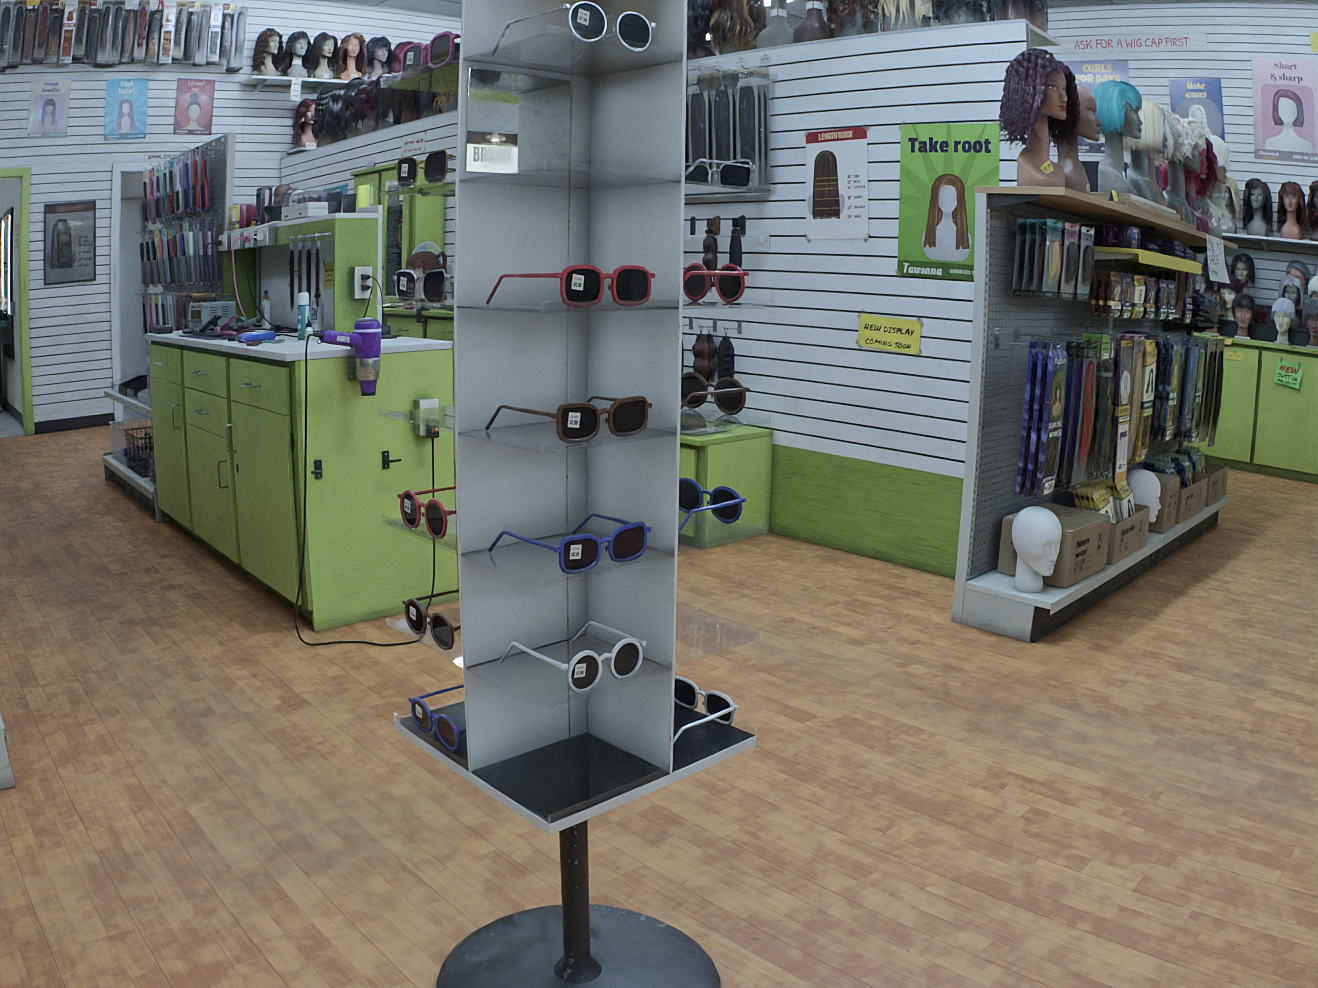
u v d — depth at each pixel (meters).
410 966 1.569
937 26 3.575
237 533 3.571
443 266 5.703
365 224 3.622
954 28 3.524
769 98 4.187
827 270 4.151
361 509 3.239
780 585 3.802
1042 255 3.127
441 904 1.767
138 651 2.885
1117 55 7.298
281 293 4.406
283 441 3.082
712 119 4.341
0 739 1.931
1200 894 1.691
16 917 1.488
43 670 2.651
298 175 7.823
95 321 7.174
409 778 2.258
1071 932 1.636
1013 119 3.036
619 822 2.108
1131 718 2.552
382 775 2.262
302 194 7.511
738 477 4.367
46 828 1.819
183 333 4.125
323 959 1.558
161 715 2.459
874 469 4.106
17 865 1.657
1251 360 6.106
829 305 4.169
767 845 2.018
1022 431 3.159
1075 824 2.028
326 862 1.872
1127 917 1.657
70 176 6.783
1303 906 1.575
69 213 6.838
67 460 5.924
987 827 2.050
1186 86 6.899
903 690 2.820
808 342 4.275
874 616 3.455
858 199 3.982
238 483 3.458
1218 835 1.901
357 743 2.416
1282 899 1.615
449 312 5.403
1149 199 3.690
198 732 2.388
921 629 3.321
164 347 4.051
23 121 6.387
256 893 1.730
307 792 2.149
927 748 2.450
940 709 2.682
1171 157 4.051
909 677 2.914
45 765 2.091
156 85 7.138
